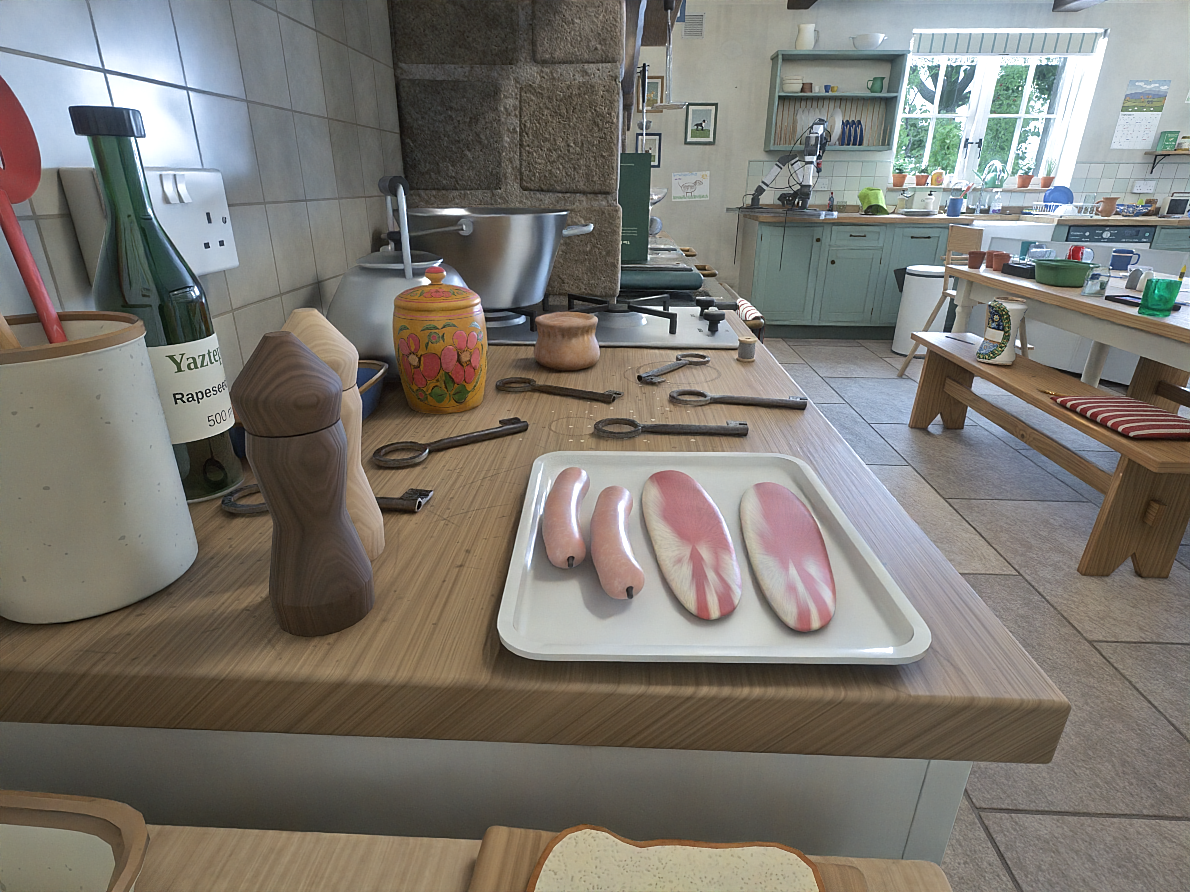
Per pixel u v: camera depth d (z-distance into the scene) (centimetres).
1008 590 194.0
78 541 33.8
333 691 31.7
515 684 31.2
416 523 45.5
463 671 31.8
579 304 124.3
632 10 124.1
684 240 532.4
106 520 34.4
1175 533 194.6
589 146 113.4
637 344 93.5
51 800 26.1
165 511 37.4
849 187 511.0
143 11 52.6
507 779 34.1
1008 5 461.9
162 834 29.1
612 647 31.5
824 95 467.4
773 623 35.1
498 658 32.7
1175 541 195.6
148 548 36.5
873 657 30.9
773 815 34.3
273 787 35.1
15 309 42.0
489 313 103.2
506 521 45.9
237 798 35.6
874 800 33.5
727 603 35.7
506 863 26.4
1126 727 145.4
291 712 32.3
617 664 32.4
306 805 35.6
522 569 37.8
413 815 35.5
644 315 112.4
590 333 81.7
